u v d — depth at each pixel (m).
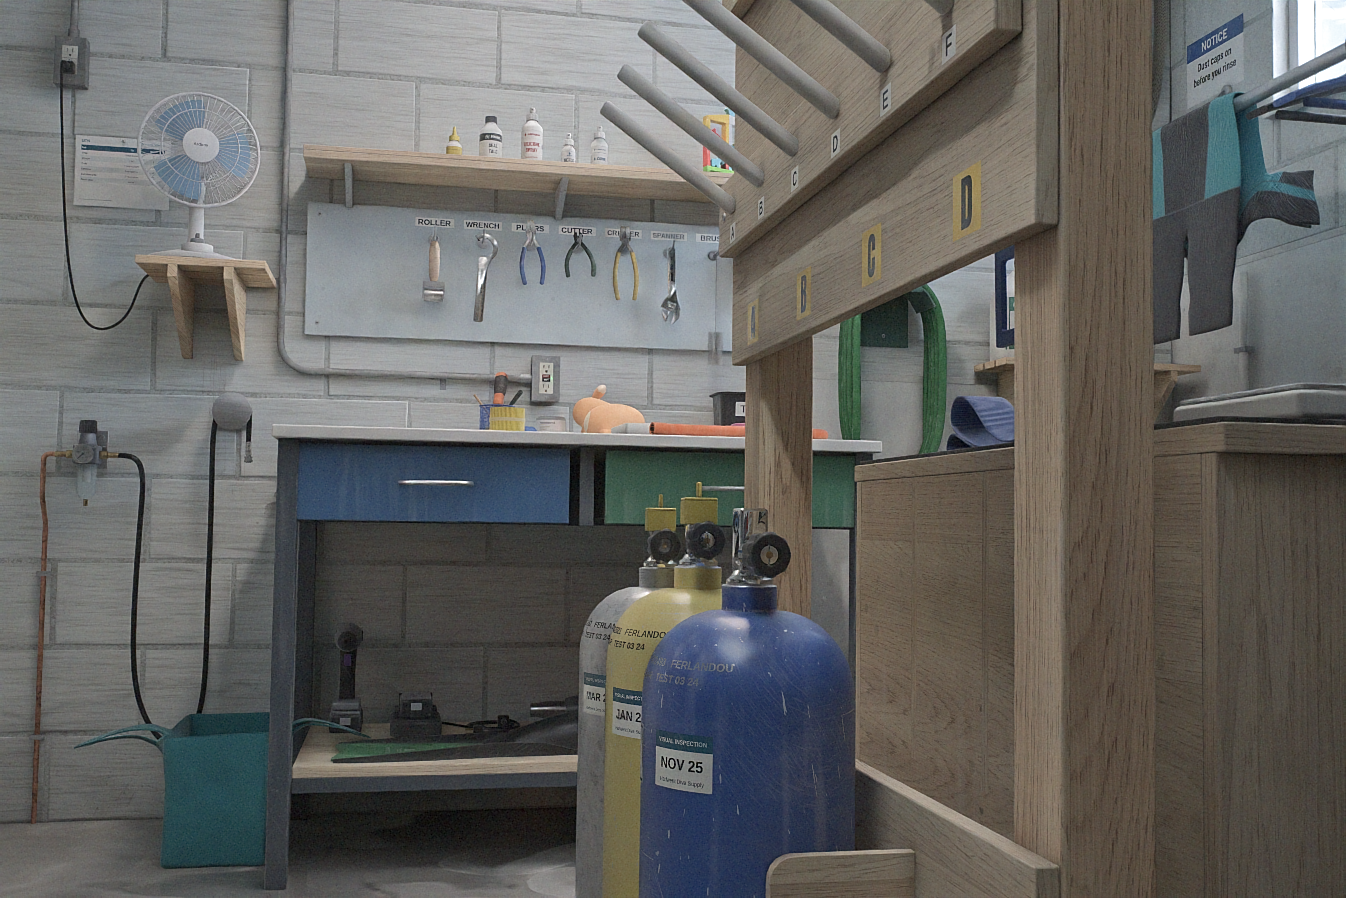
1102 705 0.872
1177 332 3.076
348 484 2.632
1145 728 0.878
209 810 2.725
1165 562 0.996
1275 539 0.944
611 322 3.414
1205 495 0.949
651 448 2.789
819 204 1.345
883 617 1.575
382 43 3.351
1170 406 3.733
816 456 2.827
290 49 3.284
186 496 3.203
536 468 2.707
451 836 3.020
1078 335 0.882
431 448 2.667
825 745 1.073
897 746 1.521
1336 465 0.957
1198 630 0.953
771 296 1.514
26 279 3.156
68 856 2.795
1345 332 3.052
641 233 3.440
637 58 3.480
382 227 3.311
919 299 3.530
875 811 1.145
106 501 3.167
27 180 3.168
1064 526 0.874
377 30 3.350
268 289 3.264
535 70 3.424
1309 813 0.939
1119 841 0.870
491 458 2.690
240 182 3.265
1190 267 3.036
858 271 1.223
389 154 3.141
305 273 3.284
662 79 3.491
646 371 3.443
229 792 2.743
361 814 3.232
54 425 3.152
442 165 3.165
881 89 1.111
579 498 2.738
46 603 3.129
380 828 3.089
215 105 3.261
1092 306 0.886
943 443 3.593
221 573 3.210
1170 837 0.981
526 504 2.699
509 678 3.333
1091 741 0.870
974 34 0.929
